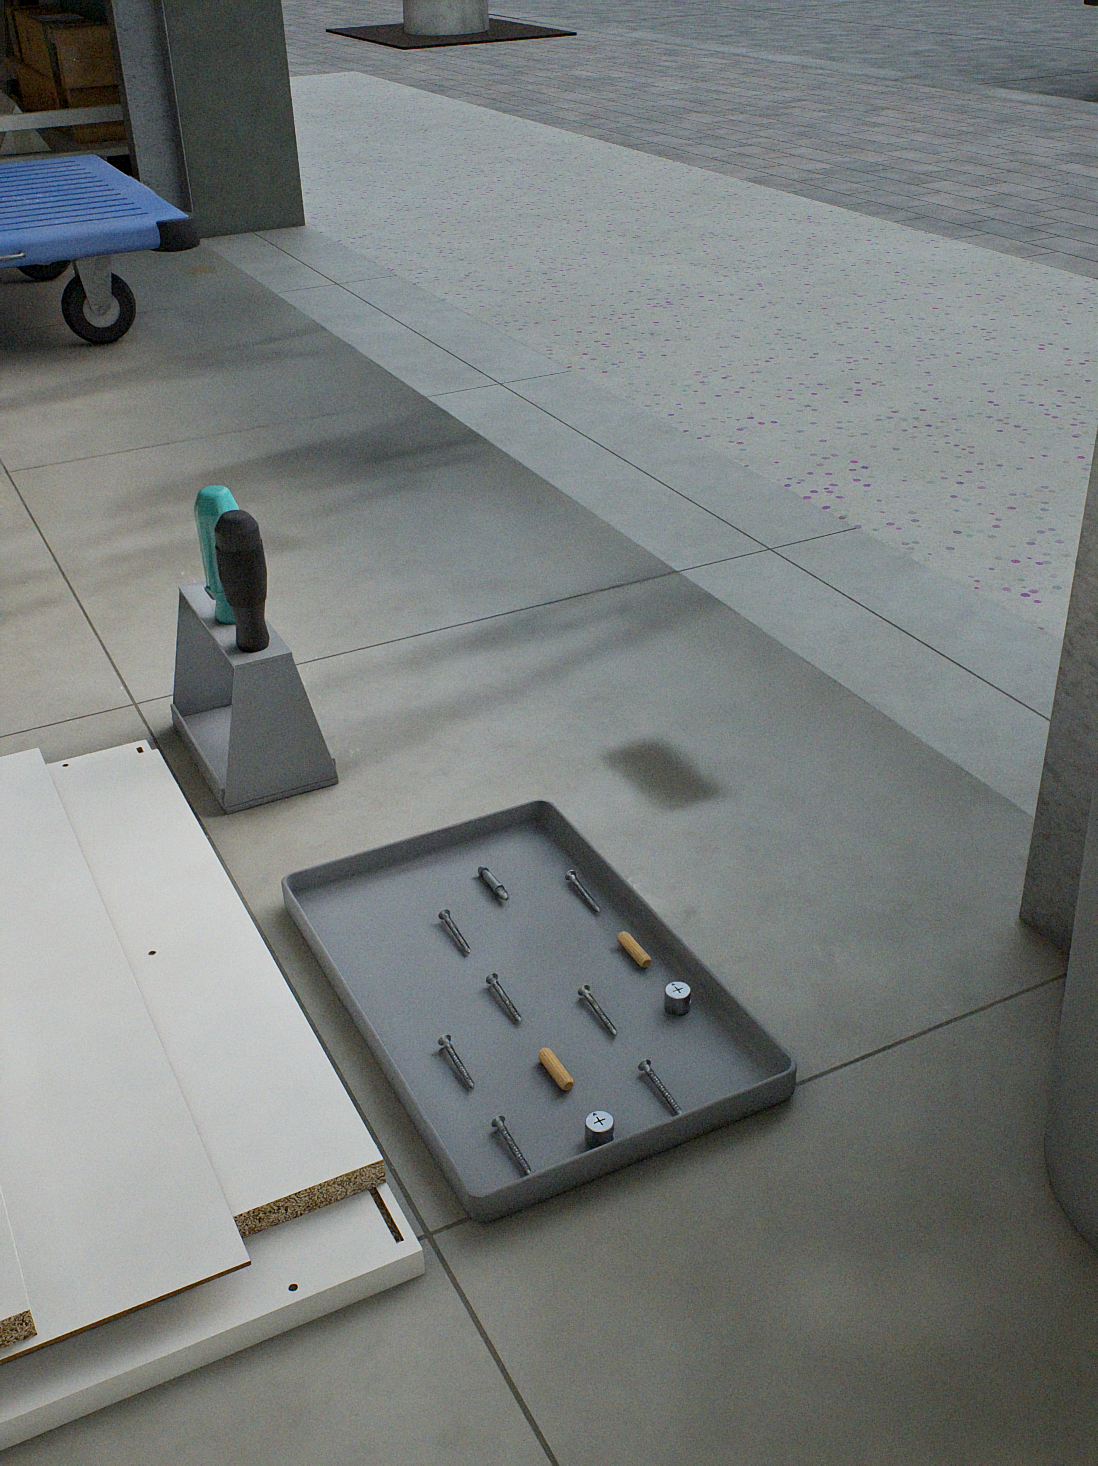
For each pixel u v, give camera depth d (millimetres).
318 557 1426
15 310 2259
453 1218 729
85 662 1251
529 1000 862
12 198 2118
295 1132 738
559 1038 834
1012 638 1241
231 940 871
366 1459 621
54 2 3163
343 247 2564
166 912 896
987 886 948
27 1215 693
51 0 3159
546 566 1393
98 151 2668
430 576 1381
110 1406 646
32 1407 628
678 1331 670
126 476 1630
